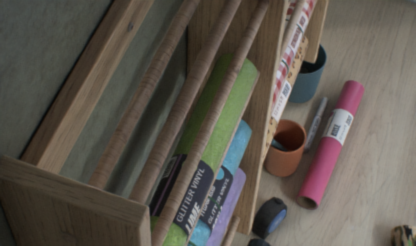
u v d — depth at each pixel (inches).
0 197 21.67
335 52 72.07
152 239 26.92
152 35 31.68
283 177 64.68
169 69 35.98
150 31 31.24
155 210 30.91
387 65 71.46
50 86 23.17
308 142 65.87
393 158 66.00
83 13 23.86
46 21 21.44
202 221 35.77
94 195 20.52
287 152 61.41
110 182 32.44
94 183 22.71
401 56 72.11
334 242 61.58
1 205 22.31
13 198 21.39
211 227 36.16
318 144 66.54
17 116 21.55
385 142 66.86
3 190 21.22
